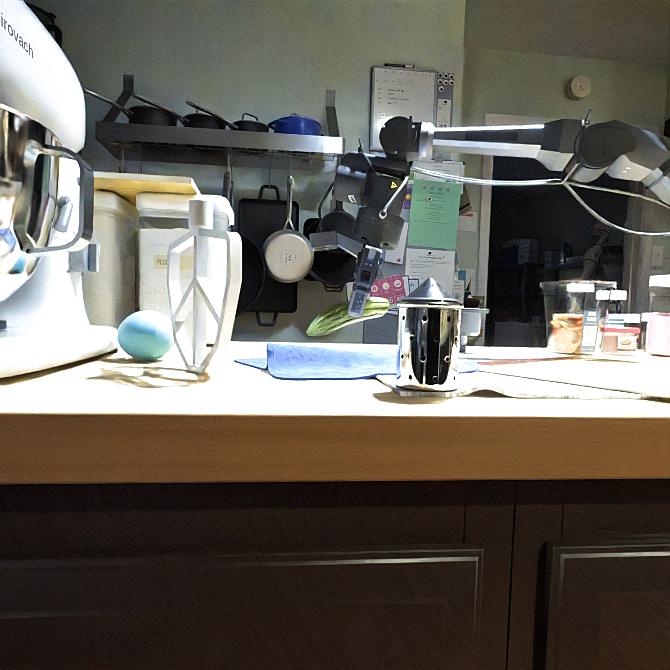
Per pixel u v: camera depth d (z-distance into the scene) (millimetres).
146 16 1892
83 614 300
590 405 350
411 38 2004
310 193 1998
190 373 459
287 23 1949
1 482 281
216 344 424
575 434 316
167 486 320
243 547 328
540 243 5671
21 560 304
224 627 309
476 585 335
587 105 2647
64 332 468
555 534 351
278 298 1967
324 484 331
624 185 4280
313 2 1955
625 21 2299
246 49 1938
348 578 321
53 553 313
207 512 324
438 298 361
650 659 343
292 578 317
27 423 280
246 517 327
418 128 700
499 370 489
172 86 1918
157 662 306
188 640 307
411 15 1998
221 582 312
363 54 1987
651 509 358
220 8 1919
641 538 359
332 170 1998
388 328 2054
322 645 317
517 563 349
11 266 397
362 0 1974
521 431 312
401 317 375
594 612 337
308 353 499
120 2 1880
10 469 280
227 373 467
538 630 354
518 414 313
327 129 1990
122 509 318
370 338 2048
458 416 307
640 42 2469
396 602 321
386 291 2035
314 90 1975
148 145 1867
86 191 412
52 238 556
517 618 352
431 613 323
